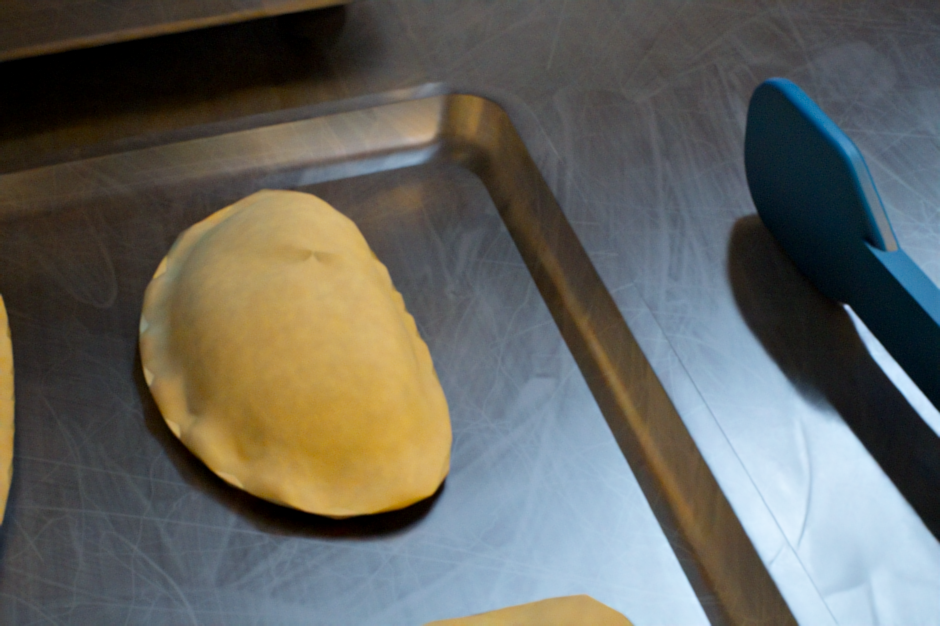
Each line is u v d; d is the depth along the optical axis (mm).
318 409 344
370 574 328
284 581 328
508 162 438
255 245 378
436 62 499
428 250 417
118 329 397
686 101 474
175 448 361
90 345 392
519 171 430
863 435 357
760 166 413
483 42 508
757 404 366
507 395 370
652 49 500
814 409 364
